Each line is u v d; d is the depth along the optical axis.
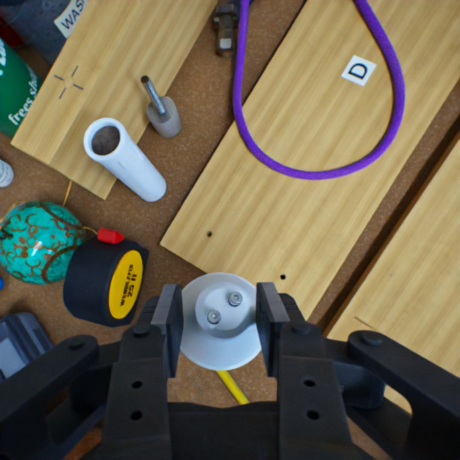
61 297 0.323
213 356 0.147
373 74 0.265
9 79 0.257
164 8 0.255
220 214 0.280
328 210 0.264
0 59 0.245
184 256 0.284
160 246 0.308
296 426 0.058
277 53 0.280
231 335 0.120
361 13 0.267
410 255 0.251
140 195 0.297
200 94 0.311
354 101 0.266
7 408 0.072
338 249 0.261
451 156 0.250
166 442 0.054
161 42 0.273
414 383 0.074
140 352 0.091
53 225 0.260
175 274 0.304
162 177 0.307
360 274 0.275
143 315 0.122
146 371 0.075
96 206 0.323
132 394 0.068
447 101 0.271
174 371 0.114
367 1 0.264
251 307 0.122
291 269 0.267
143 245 0.311
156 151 0.315
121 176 0.247
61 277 0.279
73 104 0.234
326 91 0.271
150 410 0.063
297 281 0.265
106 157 0.214
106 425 0.060
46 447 0.081
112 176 0.312
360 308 0.255
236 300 0.114
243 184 0.278
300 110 0.274
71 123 0.233
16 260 0.255
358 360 0.088
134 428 0.059
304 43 0.277
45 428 0.080
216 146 0.305
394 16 0.265
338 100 0.268
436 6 0.259
